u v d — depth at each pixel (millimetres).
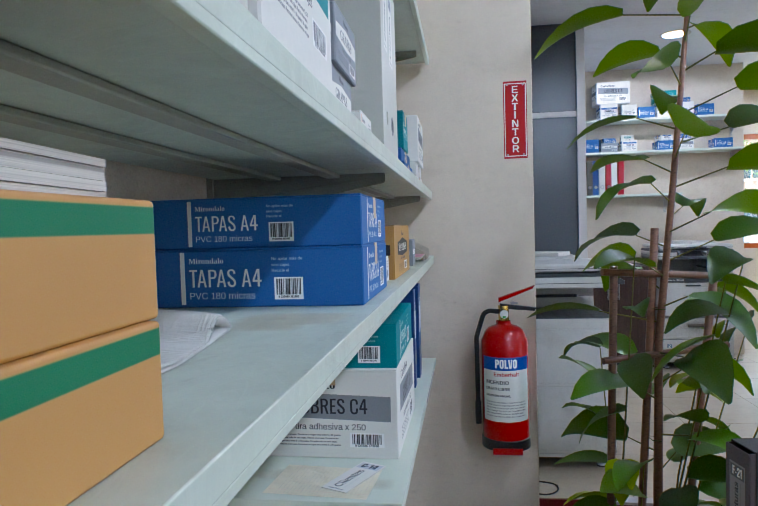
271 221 799
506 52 2042
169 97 438
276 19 439
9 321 202
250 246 804
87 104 453
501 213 2068
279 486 1072
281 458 1205
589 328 3288
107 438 248
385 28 1082
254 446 316
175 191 1003
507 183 2060
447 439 2127
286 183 1110
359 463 1169
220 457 273
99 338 247
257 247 804
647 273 1875
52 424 216
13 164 227
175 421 322
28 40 302
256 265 799
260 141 665
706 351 1622
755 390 4737
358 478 1092
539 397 3338
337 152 779
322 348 508
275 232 799
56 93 415
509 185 2060
